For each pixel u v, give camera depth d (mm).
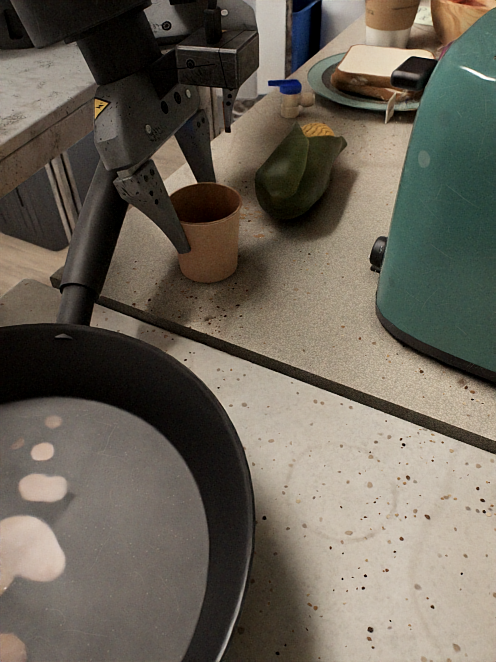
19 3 330
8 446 331
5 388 352
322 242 495
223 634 216
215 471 291
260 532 307
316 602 280
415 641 266
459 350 366
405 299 372
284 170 477
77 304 349
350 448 343
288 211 491
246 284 458
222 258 446
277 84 653
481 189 295
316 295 445
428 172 313
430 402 366
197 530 290
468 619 272
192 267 452
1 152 593
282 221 520
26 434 337
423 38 856
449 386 375
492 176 287
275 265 474
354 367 390
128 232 517
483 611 274
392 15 781
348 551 298
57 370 350
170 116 394
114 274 474
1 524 296
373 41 821
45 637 256
